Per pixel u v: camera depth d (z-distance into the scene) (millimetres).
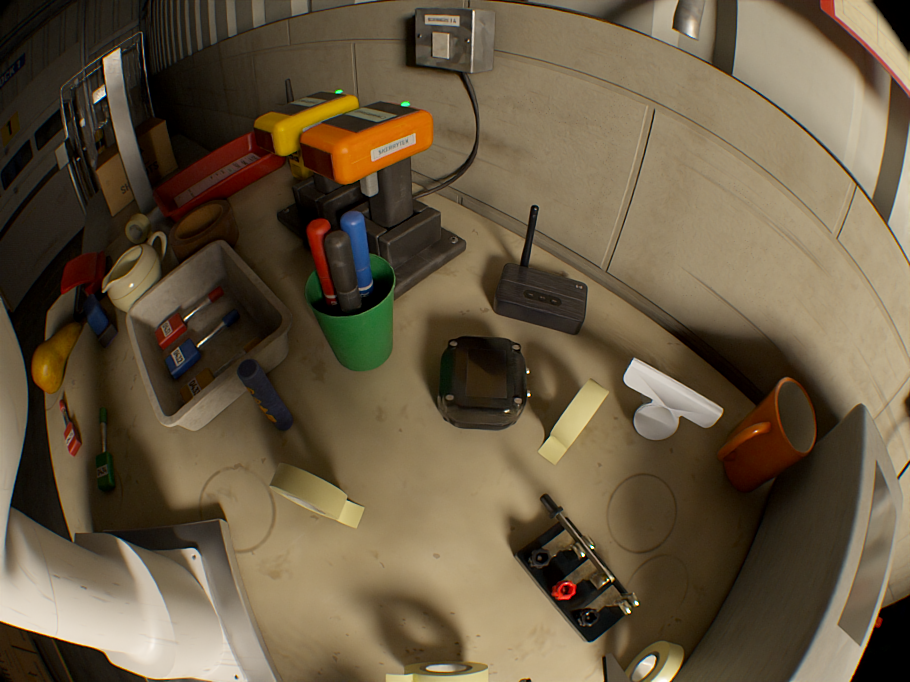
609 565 240
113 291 328
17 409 52
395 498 280
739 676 71
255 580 228
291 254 448
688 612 196
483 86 372
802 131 132
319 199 425
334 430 314
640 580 227
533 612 222
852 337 172
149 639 106
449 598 232
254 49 604
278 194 540
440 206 503
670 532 249
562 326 369
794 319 245
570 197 400
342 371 349
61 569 63
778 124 153
